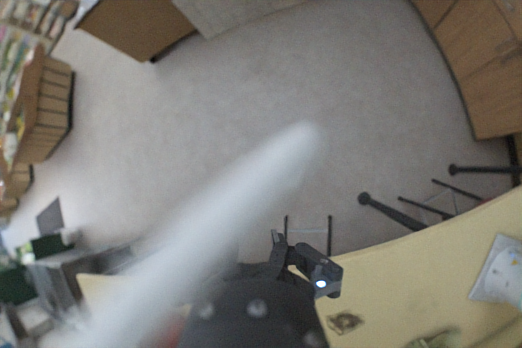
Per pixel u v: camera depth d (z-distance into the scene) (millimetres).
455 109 1021
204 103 1449
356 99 1201
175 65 1504
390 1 1054
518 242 263
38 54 1231
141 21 1019
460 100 1002
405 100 1119
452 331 310
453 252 331
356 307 391
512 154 857
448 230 335
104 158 1781
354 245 1255
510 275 226
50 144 1897
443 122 1057
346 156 1241
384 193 1194
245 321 58
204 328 57
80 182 1955
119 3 775
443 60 1006
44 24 1743
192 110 1477
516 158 820
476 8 474
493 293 269
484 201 516
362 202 1226
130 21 968
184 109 1494
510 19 317
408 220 575
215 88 1423
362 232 1239
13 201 3028
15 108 1180
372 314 382
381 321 377
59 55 2253
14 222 3927
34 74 1229
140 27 1070
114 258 1568
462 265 324
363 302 387
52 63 1520
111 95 1731
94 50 1856
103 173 1796
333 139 1254
